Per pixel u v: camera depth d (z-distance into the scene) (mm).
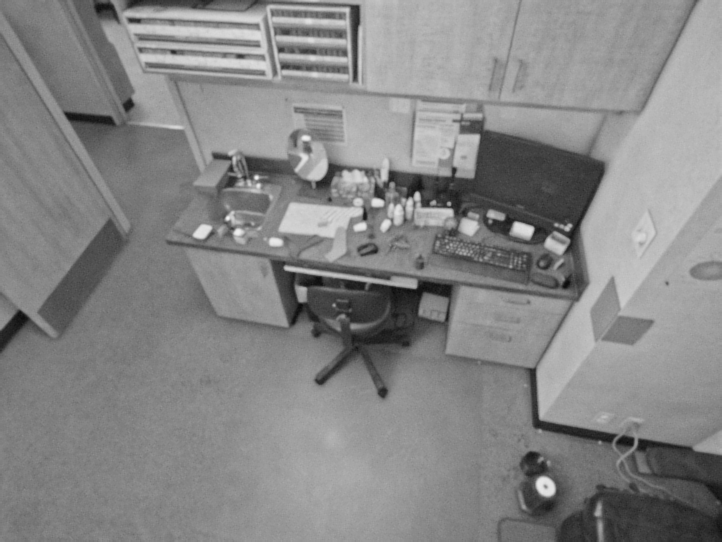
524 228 2069
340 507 2059
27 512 2086
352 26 1569
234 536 1992
